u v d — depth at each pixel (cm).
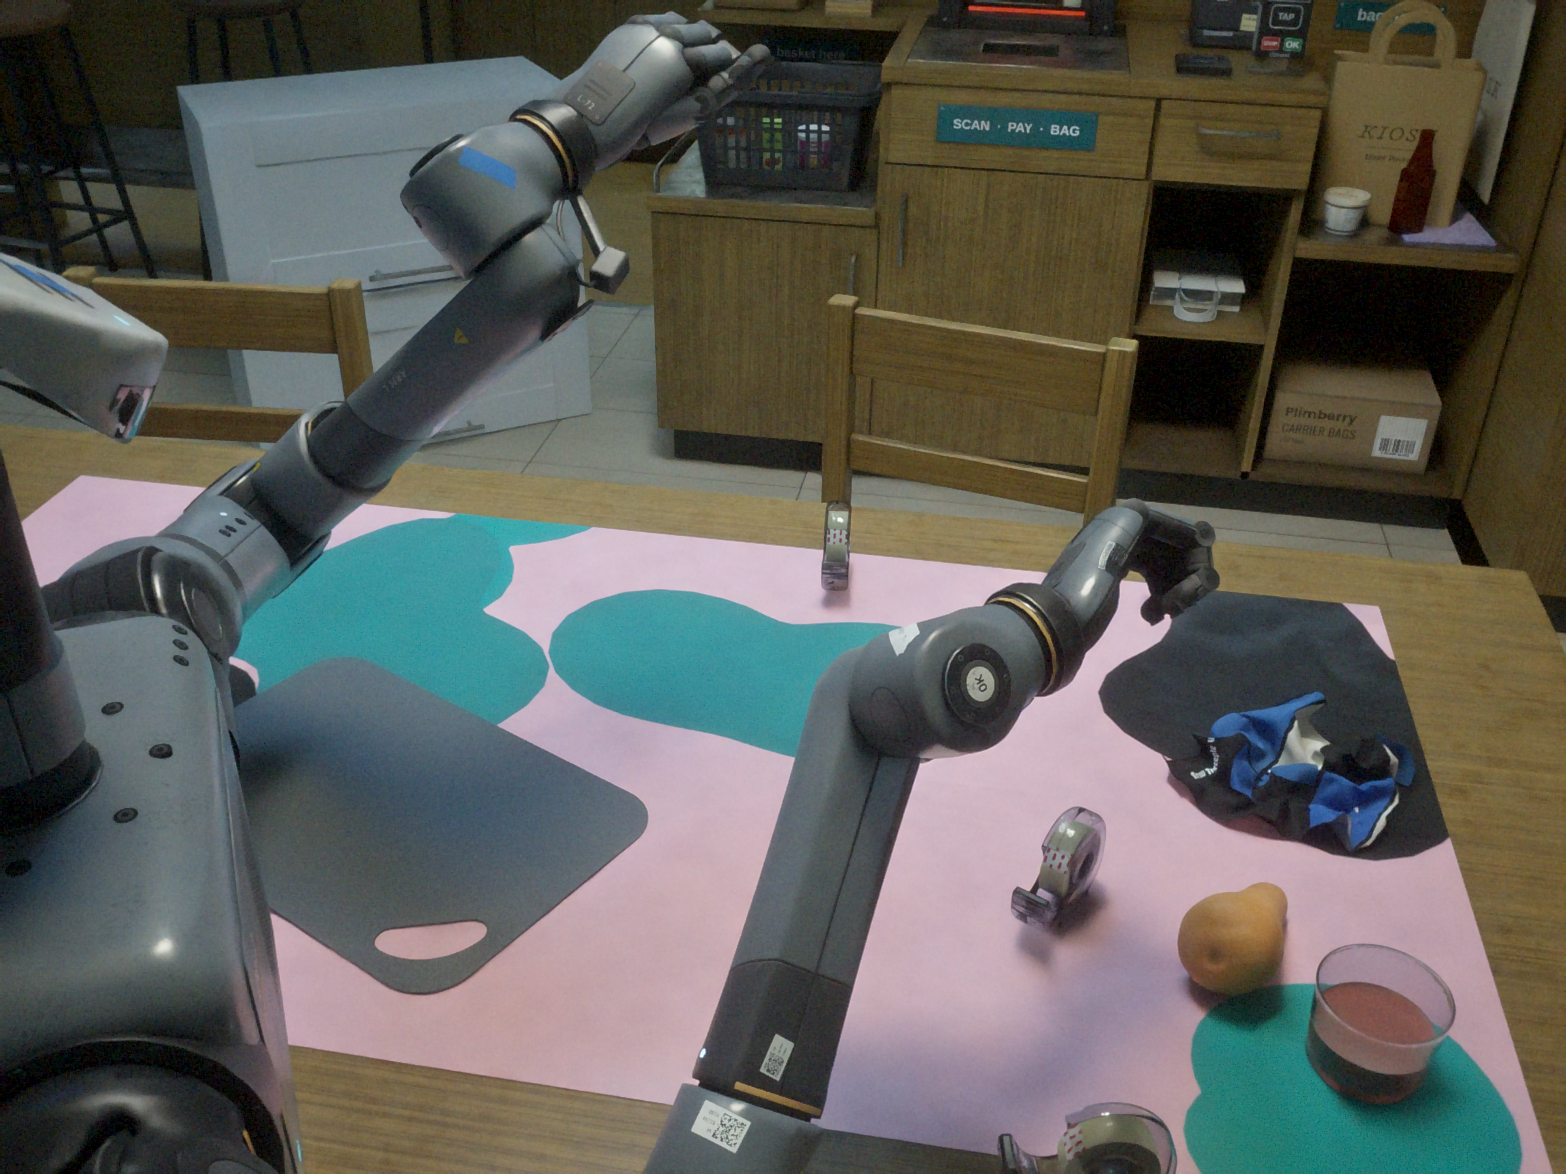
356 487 107.5
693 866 109.1
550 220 327.0
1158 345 357.8
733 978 78.5
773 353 311.3
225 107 297.2
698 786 117.0
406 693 126.6
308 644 133.2
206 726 69.1
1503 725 125.8
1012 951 102.3
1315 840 112.7
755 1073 75.8
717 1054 76.4
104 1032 53.6
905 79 277.6
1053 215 286.3
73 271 196.7
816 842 79.4
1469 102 275.1
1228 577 146.1
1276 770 117.1
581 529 152.1
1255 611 140.7
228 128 288.0
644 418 353.9
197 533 97.4
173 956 55.0
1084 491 191.6
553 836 111.3
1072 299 294.2
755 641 134.9
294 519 109.3
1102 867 109.8
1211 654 134.3
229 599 90.9
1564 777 119.9
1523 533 268.1
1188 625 138.4
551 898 105.6
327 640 133.8
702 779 117.8
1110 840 112.3
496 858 109.1
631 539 150.5
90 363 52.0
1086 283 292.1
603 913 104.8
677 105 99.0
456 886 106.5
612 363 381.9
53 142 451.4
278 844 110.0
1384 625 139.1
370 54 392.4
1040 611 80.9
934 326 188.2
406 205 92.7
